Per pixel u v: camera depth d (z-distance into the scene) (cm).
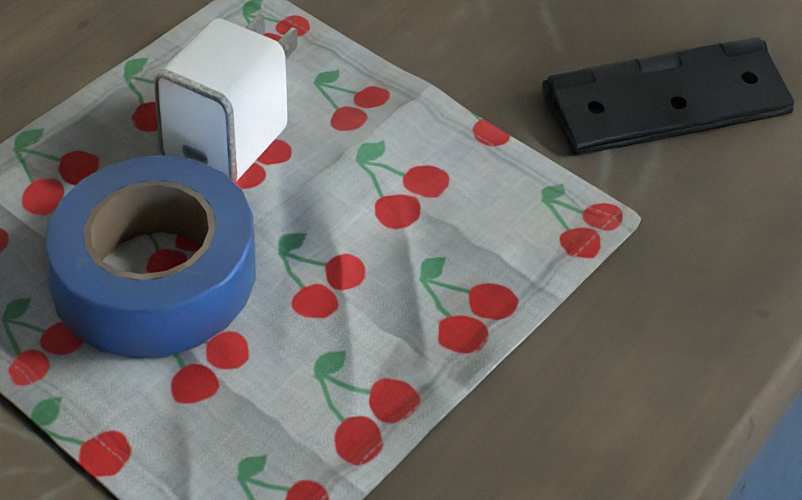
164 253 46.3
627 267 46.3
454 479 40.7
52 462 41.0
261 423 41.7
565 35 54.3
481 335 44.1
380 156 49.4
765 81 51.5
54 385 42.6
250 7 55.1
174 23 54.7
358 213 47.6
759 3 55.8
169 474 40.5
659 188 48.8
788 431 47.9
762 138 50.5
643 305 45.2
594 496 40.3
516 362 43.6
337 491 40.2
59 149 49.5
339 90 51.8
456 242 46.7
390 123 50.4
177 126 48.0
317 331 44.1
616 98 50.7
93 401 42.2
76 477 40.6
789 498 51.2
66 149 49.6
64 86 52.1
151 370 43.0
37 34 54.1
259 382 42.8
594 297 45.4
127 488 40.2
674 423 42.1
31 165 49.0
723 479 42.0
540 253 46.5
